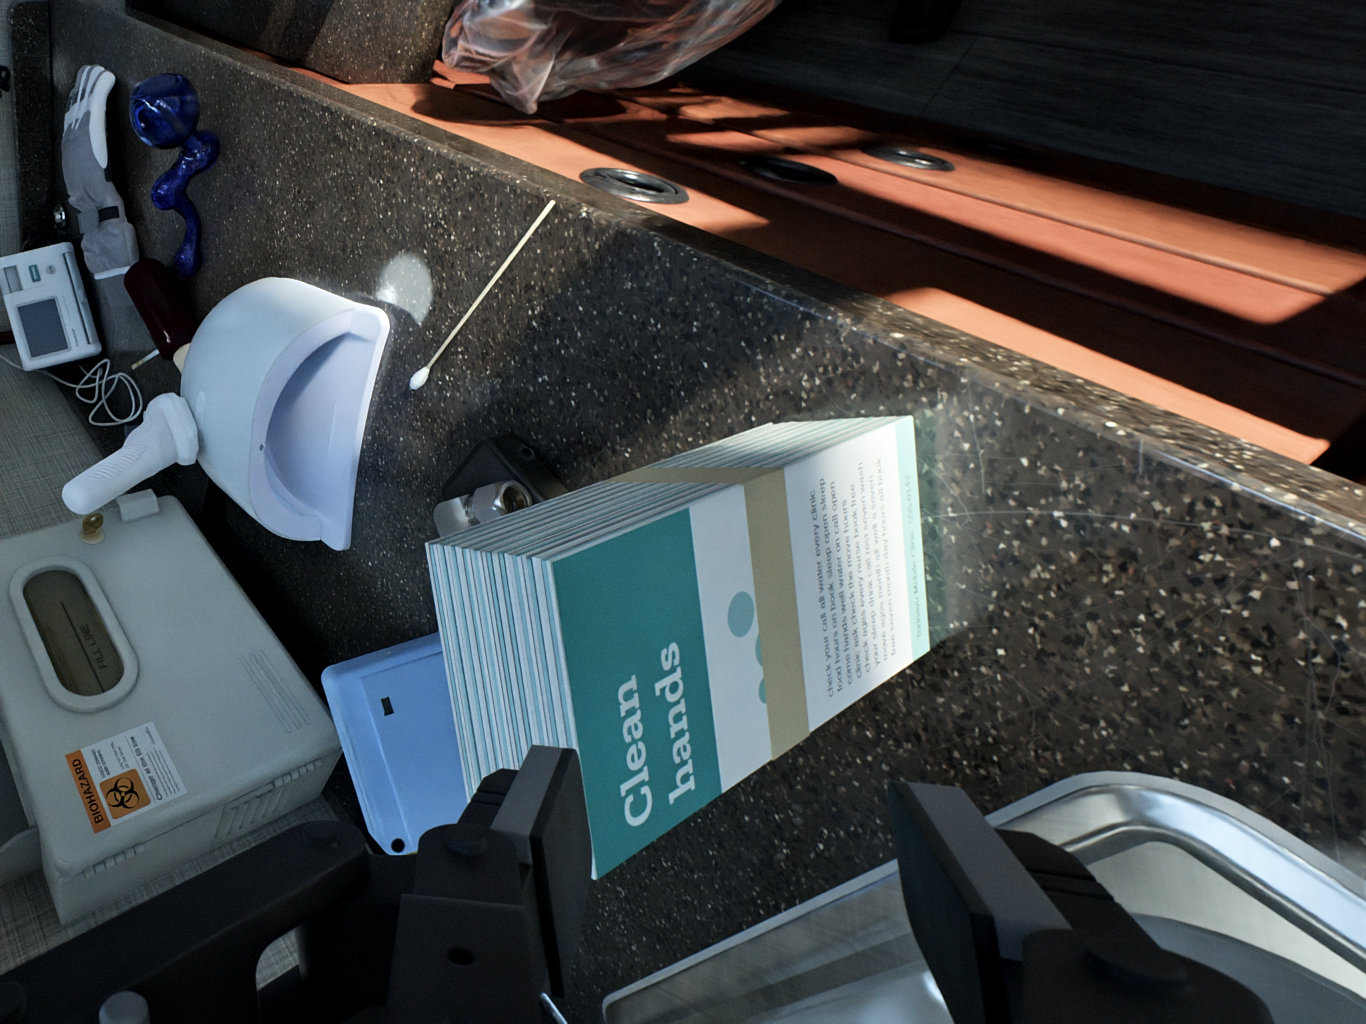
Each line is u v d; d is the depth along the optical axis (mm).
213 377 577
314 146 534
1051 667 251
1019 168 600
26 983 75
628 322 355
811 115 713
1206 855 225
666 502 220
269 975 544
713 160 512
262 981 541
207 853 610
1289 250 455
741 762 227
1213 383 282
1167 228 472
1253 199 571
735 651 224
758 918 369
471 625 220
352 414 559
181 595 675
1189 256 436
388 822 464
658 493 231
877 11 862
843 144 601
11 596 649
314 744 567
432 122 529
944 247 405
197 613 660
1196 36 675
